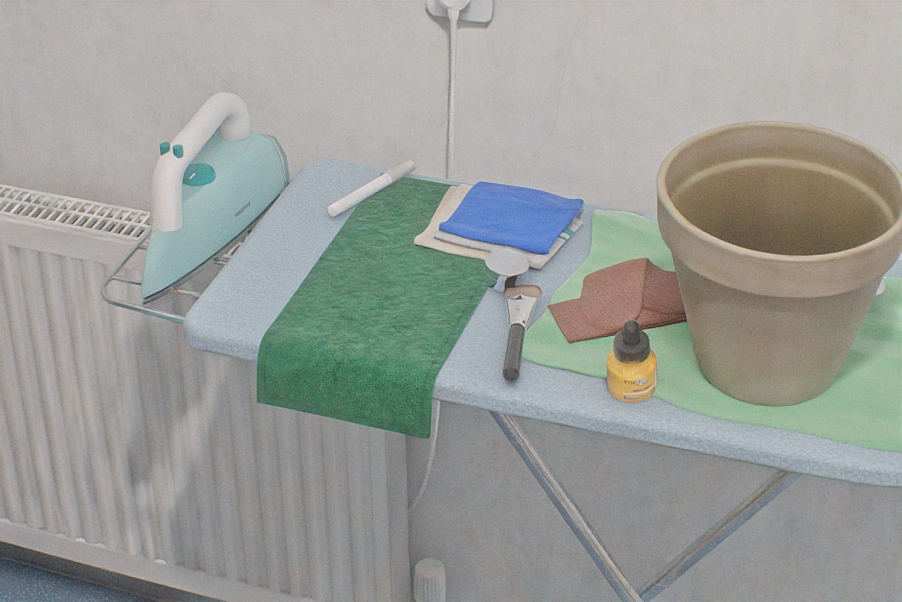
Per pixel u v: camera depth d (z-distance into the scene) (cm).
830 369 186.5
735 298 178.4
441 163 233.4
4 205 253.1
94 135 249.9
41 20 242.8
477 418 253.0
